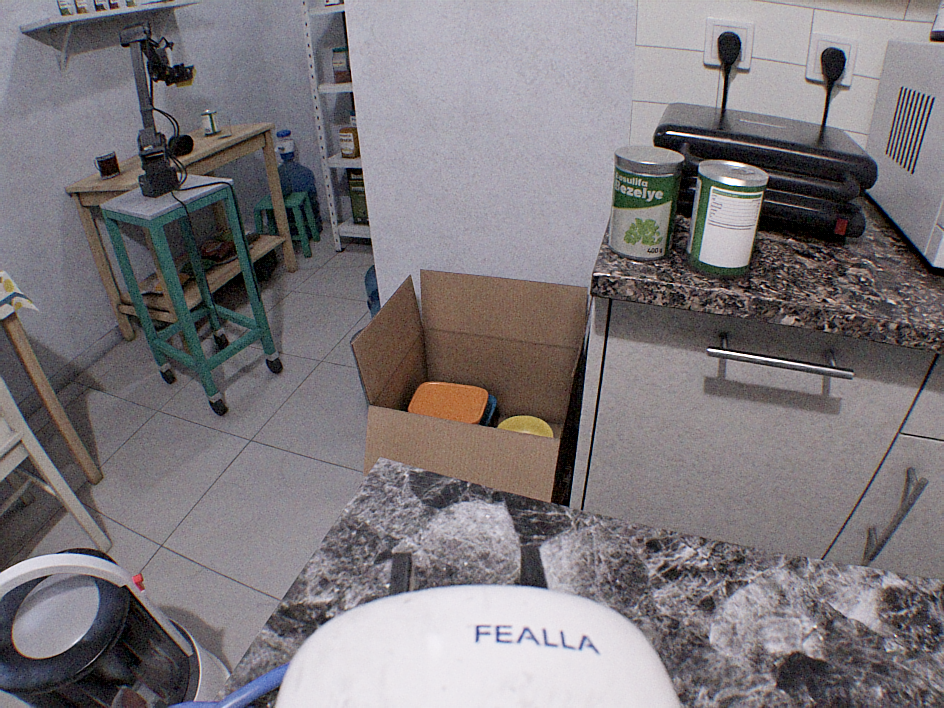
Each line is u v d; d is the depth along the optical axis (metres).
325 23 2.526
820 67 0.740
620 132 0.947
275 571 1.275
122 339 2.214
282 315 2.320
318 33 2.569
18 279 1.669
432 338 1.301
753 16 0.745
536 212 1.094
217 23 2.340
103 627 0.652
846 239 0.634
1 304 1.109
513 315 1.205
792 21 0.725
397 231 1.228
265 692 0.352
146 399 1.862
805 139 0.608
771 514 0.712
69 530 1.347
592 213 1.055
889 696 0.328
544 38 0.893
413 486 0.555
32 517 1.377
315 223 2.929
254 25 2.593
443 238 1.200
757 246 0.611
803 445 0.632
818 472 0.646
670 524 0.788
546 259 1.146
